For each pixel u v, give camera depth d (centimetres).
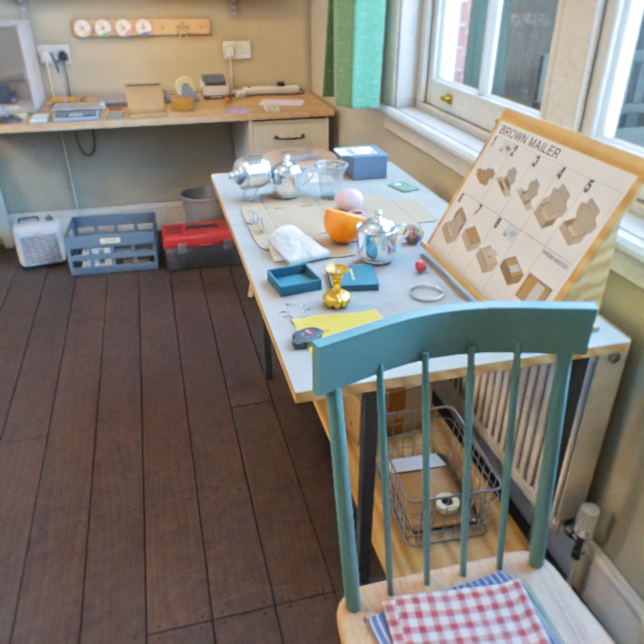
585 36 139.3
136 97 281.9
